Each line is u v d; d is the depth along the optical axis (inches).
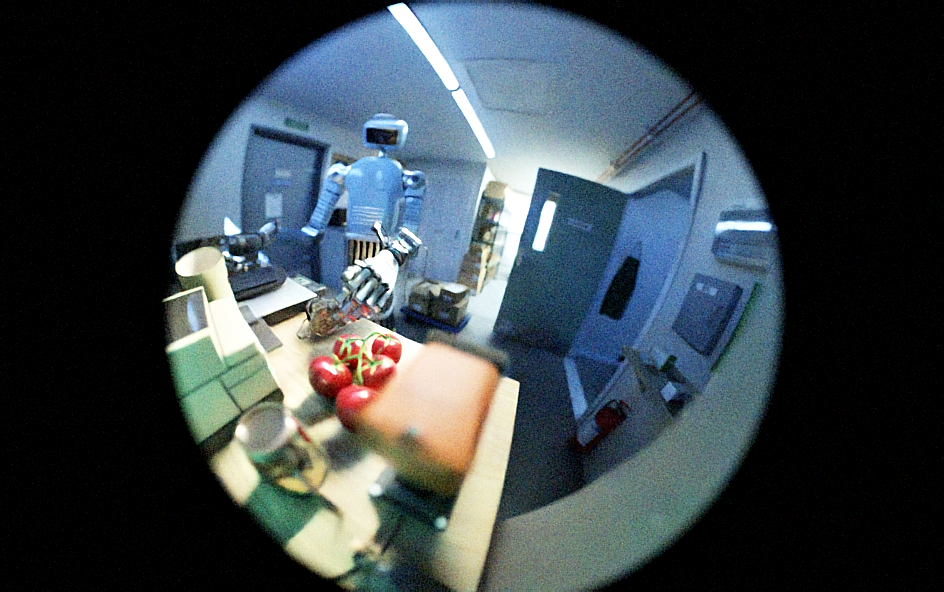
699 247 20.42
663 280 63.69
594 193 57.61
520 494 27.90
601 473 27.23
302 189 64.79
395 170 25.13
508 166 105.57
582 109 34.03
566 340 80.19
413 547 3.39
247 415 3.06
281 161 46.63
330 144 61.73
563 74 23.28
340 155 70.91
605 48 11.19
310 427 6.35
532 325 84.33
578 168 76.01
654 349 24.99
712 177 14.58
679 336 23.14
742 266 10.76
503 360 5.46
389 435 2.73
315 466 3.96
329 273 91.54
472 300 125.20
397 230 118.11
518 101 39.88
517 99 38.95
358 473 5.49
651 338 31.26
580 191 59.50
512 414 10.89
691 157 18.57
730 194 11.40
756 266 7.92
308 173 63.42
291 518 2.44
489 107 46.62
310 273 89.94
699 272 20.32
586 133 45.34
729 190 11.40
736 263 11.57
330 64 18.92
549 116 43.14
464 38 17.42
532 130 56.12
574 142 54.39
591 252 65.48
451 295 73.83
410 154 109.79
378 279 13.19
